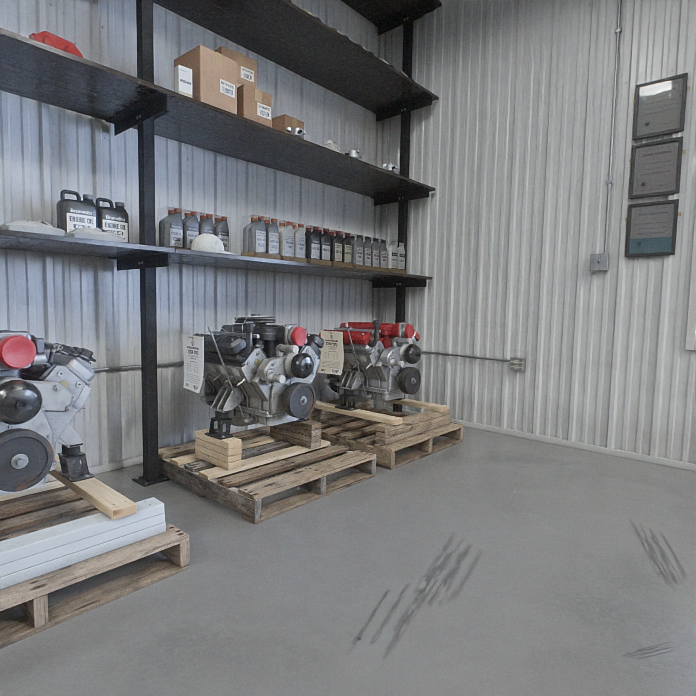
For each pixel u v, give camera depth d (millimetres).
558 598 1696
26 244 2208
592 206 3432
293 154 3284
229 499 2346
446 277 4240
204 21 3070
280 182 3743
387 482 2796
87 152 2703
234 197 3442
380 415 3241
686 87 3005
